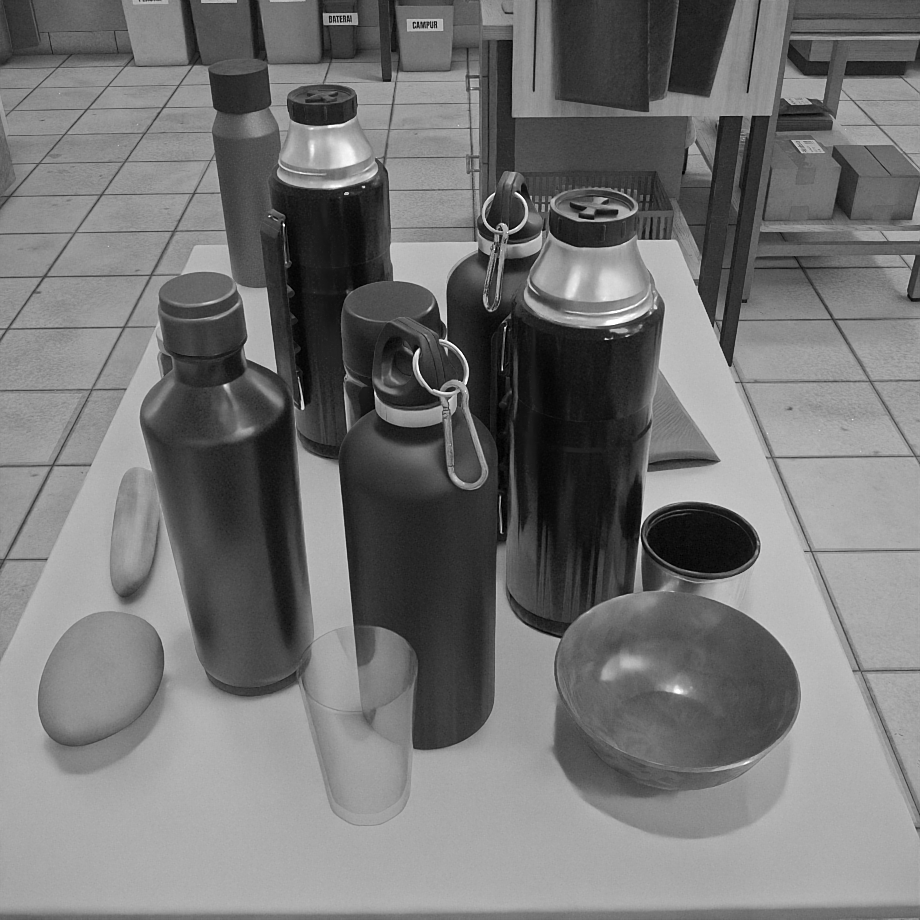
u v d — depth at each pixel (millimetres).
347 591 816
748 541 776
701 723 700
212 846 635
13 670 752
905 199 2712
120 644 698
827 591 1906
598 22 2006
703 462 941
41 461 2257
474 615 638
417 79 4472
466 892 609
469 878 616
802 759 682
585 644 706
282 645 708
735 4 2061
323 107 794
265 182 1167
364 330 669
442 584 609
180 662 757
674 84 2143
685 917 606
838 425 2335
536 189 2862
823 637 770
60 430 2352
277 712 719
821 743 693
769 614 790
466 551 604
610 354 637
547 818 649
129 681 680
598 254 623
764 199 2639
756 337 2656
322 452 953
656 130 2771
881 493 2136
